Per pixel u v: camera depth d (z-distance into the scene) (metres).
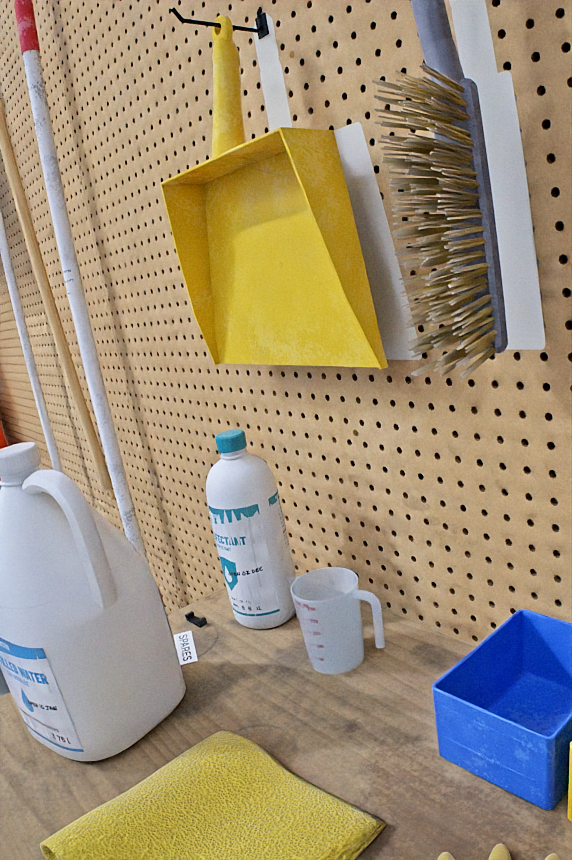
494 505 0.586
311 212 0.538
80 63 0.972
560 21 0.403
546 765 0.410
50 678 0.522
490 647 0.533
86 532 0.532
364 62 0.548
